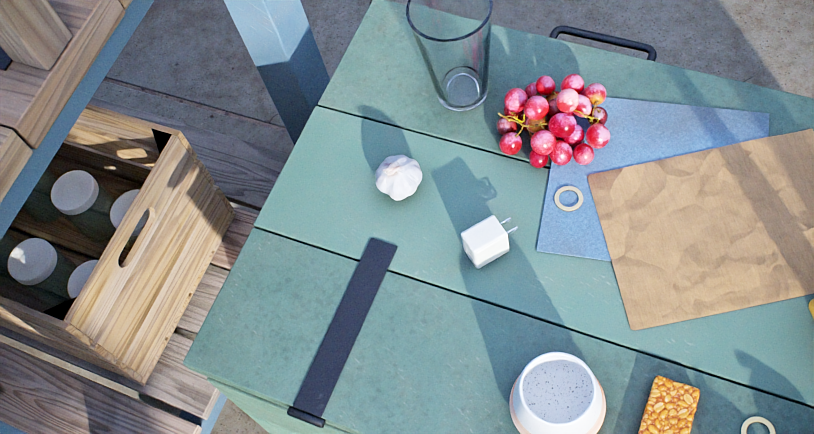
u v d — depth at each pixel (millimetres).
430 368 893
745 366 847
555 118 945
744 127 961
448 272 938
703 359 856
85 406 1289
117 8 773
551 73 1033
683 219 921
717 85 992
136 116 1519
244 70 1825
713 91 989
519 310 907
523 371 809
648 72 1013
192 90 1822
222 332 946
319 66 1264
